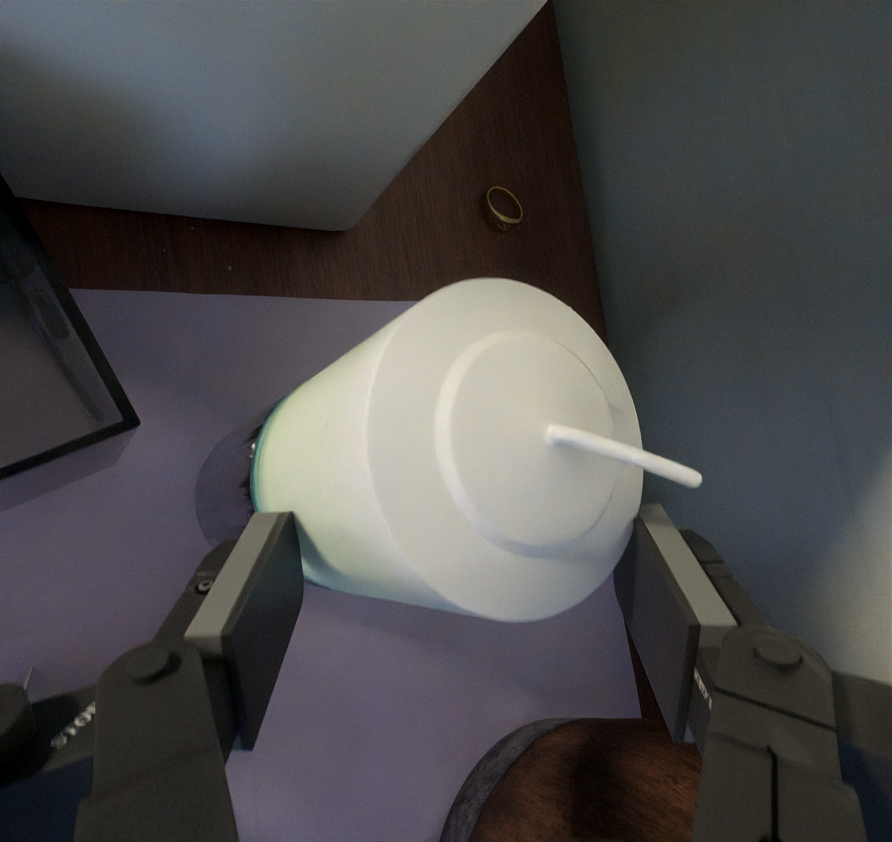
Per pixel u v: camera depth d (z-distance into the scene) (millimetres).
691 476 92
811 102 255
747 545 291
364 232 260
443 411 93
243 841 203
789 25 261
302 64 154
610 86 339
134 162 184
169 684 79
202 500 199
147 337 210
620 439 112
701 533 311
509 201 304
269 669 106
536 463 96
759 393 280
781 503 276
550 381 101
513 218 304
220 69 152
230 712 93
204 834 57
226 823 57
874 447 244
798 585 273
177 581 203
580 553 104
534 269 306
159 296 214
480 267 289
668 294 317
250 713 96
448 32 150
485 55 160
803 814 57
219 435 218
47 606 186
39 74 148
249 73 154
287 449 123
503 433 94
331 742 221
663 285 319
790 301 266
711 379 300
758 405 281
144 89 155
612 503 109
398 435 91
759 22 271
